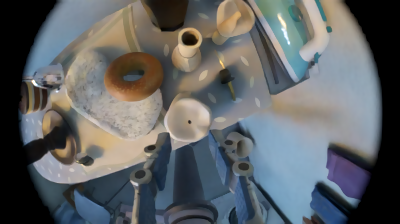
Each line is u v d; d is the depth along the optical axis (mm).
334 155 252
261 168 1101
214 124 266
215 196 1399
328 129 311
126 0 285
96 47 193
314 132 384
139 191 59
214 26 227
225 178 84
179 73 235
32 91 126
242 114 272
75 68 163
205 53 235
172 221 258
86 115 187
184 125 187
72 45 177
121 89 152
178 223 248
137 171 72
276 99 569
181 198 330
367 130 153
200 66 239
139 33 206
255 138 1011
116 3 273
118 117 196
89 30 180
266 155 907
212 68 243
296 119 474
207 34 228
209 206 292
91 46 189
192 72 239
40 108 164
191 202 283
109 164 243
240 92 262
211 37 231
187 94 240
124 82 158
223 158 89
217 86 252
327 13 159
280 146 673
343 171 213
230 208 1114
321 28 131
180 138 183
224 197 1344
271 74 277
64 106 198
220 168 93
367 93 139
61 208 604
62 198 823
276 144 712
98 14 270
